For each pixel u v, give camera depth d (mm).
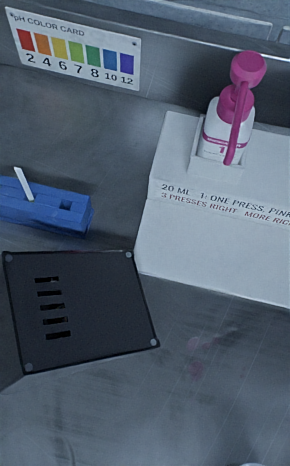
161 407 424
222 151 416
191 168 446
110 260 429
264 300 460
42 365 347
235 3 435
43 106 535
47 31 482
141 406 424
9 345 354
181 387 431
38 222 466
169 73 501
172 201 489
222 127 394
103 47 484
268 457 415
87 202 452
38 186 455
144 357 439
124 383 430
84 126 529
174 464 409
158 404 425
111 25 459
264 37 462
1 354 369
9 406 418
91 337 381
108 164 513
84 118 533
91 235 481
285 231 488
